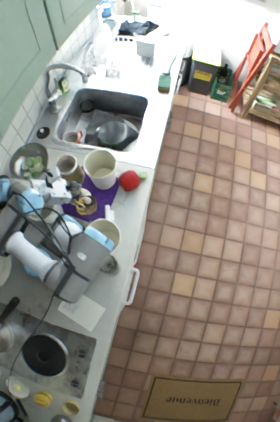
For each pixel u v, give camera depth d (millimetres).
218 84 2021
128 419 1403
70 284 516
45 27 405
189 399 1453
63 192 753
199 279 1751
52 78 1088
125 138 1174
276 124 2173
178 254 1806
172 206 1913
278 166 2027
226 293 1715
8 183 610
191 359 1569
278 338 1583
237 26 1590
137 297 1716
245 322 1642
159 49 1203
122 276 890
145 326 1652
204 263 1785
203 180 1977
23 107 939
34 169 988
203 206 1913
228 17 1530
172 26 1345
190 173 1994
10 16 286
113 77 1153
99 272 894
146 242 1833
